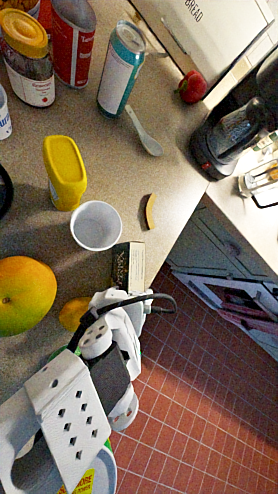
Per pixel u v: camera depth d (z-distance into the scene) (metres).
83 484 0.124
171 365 1.339
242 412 1.596
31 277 0.204
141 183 0.407
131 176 0.397
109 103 0.349
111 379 0.109
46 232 0.295
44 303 0.211
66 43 0.291
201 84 0.478
